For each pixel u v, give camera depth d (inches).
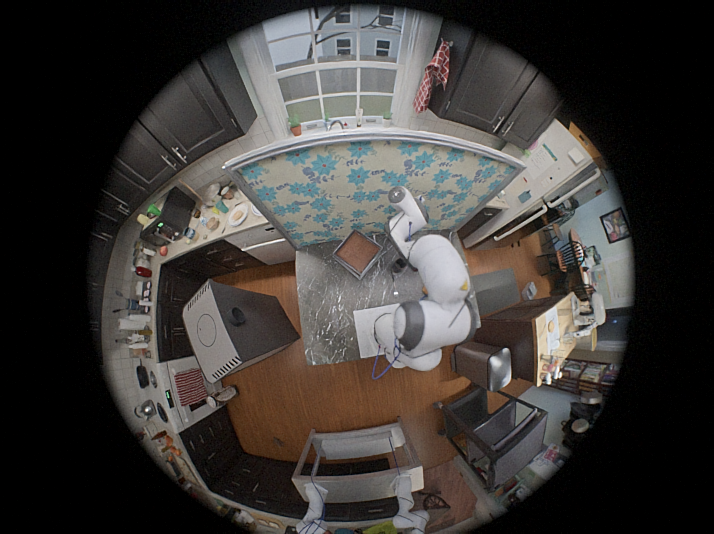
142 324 24.11
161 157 11.83
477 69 8.43
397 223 20.39
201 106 9.02
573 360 38.96
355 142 15.43
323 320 37.57
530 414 21.17
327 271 40.34
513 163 15.70
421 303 12.21
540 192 25.50
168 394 22.45
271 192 20.68
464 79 11.25
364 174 21.28
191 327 25.81
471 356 48.33
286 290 66.42
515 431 20.14
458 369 56.57
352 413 54.81
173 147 12.04
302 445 49.02
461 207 32.46
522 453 14.77
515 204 36.80
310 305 38.30
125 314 20.38
